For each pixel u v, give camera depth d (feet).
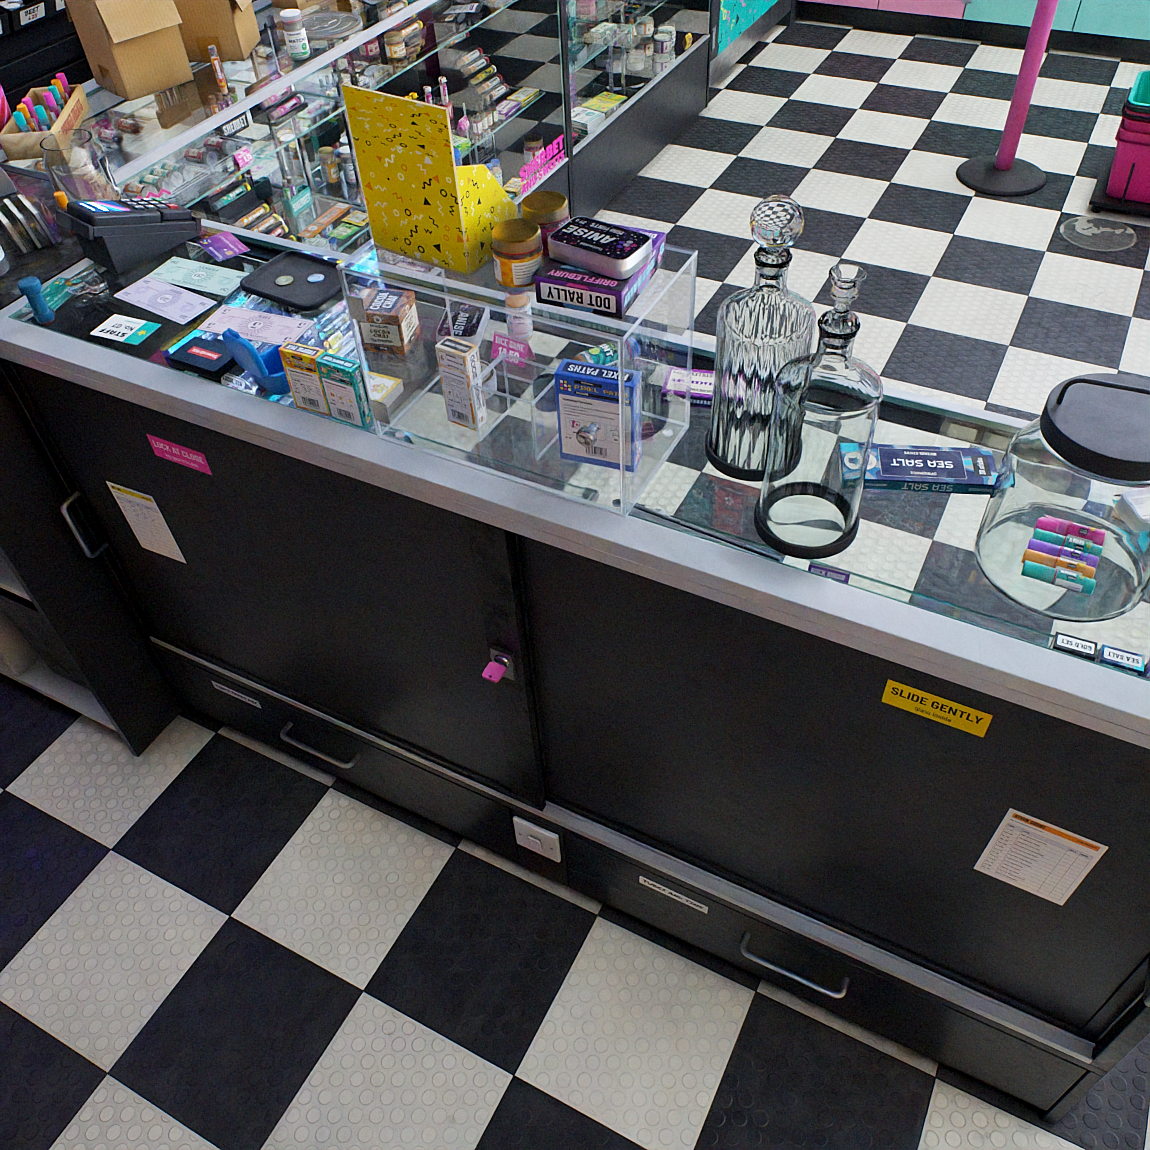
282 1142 5.100
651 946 5.718
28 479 5.331
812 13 15.959
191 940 5.864
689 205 11.892
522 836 5.629
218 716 6.767
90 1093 5.303
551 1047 5.361
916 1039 5.076
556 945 5.746
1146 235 10.945
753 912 4.989
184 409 4.351
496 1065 5.310
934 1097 5.110
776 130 13.236
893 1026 5.101
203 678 6.422
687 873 5.134
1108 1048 4.279
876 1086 5.158
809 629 3.401
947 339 9.747
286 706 6.093
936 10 14.919
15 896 6.107
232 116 6.540
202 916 5.964
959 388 9.199
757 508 3.590
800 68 14.680
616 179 12.014
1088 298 10.136
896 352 9.635
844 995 5.128
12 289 5.015
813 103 13.789
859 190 11.964
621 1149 5.010
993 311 10.049
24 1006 5.639
